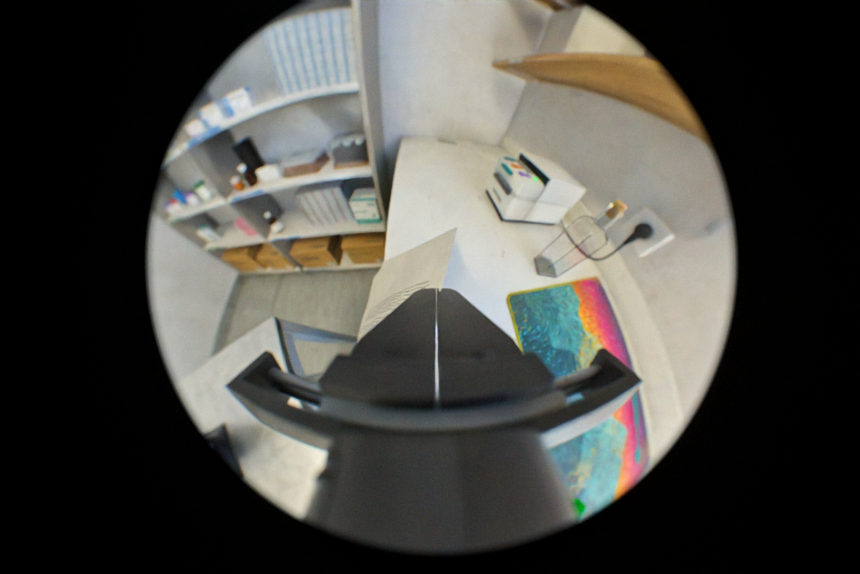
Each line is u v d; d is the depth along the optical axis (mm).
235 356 114
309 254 875
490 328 66
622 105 152
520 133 544
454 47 301
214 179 273
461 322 71
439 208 327
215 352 484
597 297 256
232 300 749
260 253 799
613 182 244
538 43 254
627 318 221
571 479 76
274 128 374
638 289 203
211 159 233
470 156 535
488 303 226
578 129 291
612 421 118
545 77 269
